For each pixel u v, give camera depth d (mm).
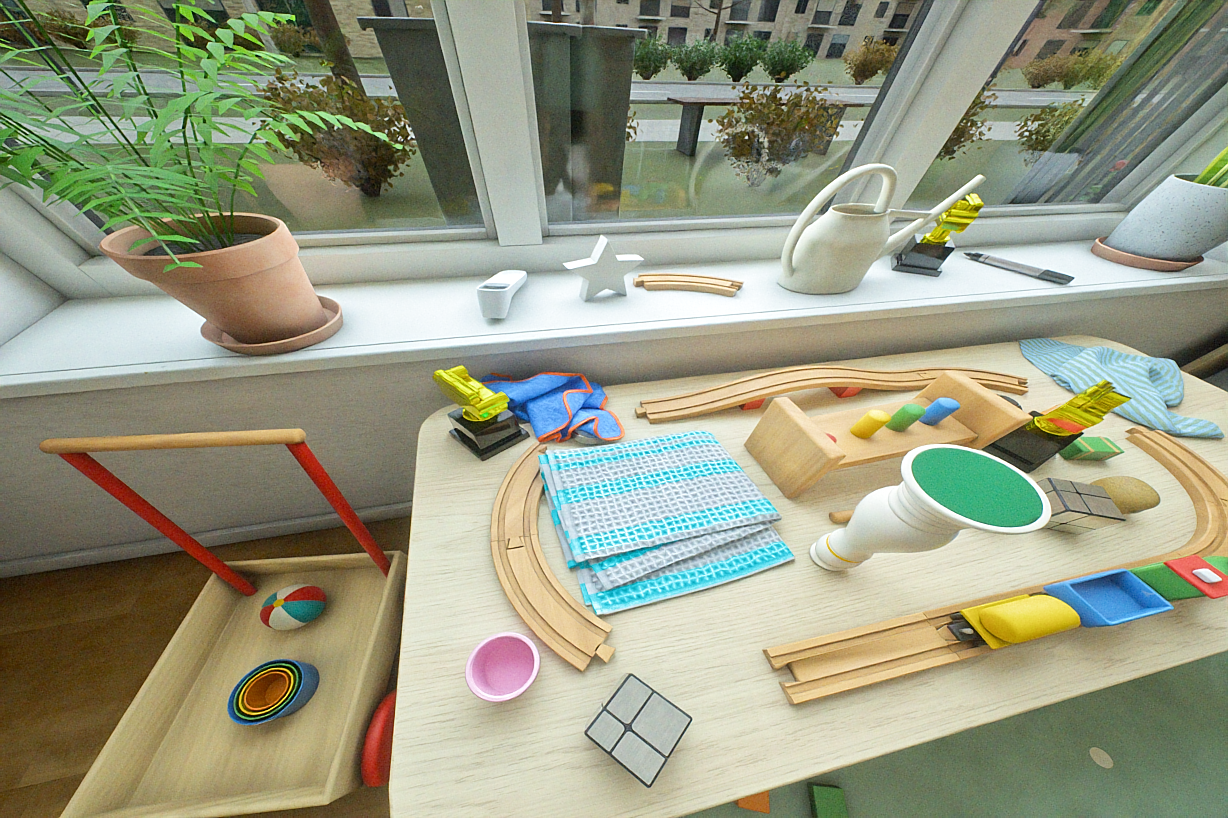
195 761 508
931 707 304
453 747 279
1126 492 416
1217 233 629
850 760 280
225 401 494
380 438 621
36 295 485
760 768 275
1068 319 723
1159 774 578
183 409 491
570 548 382
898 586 372
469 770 270
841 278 566
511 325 502
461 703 297
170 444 431
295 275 414
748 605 355
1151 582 341
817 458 372
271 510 745
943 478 242
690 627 340
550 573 360
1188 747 602
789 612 352
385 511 815
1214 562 340
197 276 351
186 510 687
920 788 560
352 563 668
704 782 269
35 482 551
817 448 369
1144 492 409
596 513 398
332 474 681
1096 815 545
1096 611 311
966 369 613
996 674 321
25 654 652
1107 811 548
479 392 389
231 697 522
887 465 480
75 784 542
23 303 471
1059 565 392
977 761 583
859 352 680
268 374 448
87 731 583
